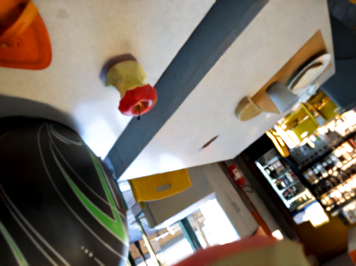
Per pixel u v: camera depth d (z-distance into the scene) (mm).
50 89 252
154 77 335
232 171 3974
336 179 3806
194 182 1242
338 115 2856
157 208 1218
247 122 791
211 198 1475
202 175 1250
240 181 3870
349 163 3657
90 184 232
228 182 3919
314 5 383
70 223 188
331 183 3832
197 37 421
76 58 238
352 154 3625
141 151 534
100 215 222
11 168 179
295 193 4286
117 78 267
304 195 3819
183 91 440
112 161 631
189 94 430
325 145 3948
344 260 3373
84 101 300
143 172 660
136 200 831
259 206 4090
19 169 183
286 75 609
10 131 216
